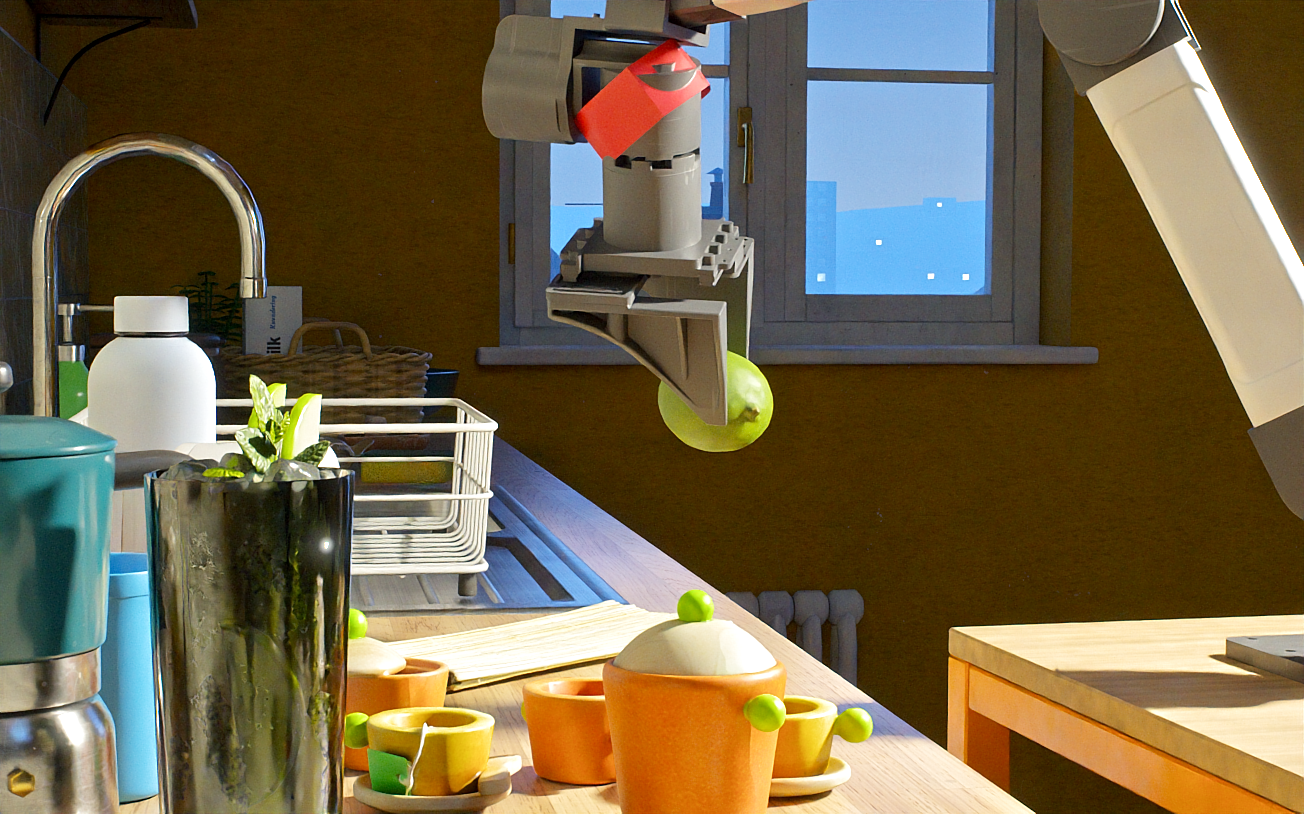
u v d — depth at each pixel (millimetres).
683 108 1201
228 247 3491
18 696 779
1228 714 1029
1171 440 3800
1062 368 3757
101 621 810
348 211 3522
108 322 3463
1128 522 3793
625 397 3620
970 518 3740
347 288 3528
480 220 3562
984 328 3890
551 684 974
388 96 3525
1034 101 3885
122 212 3458
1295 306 1088
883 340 3858
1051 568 3772
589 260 1227
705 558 3659
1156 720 1024
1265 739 972
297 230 3509
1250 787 938
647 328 1232
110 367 1183
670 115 1198
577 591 1525
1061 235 3799
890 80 3852
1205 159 1100
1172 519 3808
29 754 777
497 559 1750
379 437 2636
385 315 3542
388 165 3530
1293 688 1096
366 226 3529
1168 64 1095
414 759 877
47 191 1989
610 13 1185
